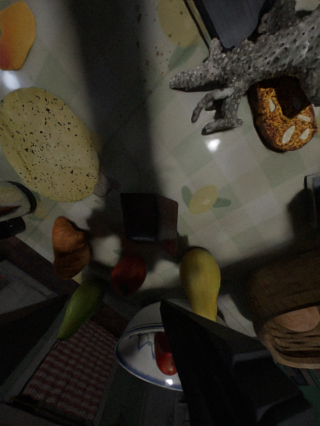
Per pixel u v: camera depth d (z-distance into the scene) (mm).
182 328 79
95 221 214
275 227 182
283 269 184
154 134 152
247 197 169
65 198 200
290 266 182
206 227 195
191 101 135
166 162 163
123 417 1539
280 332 230
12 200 179
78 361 1504
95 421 1365
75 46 128
